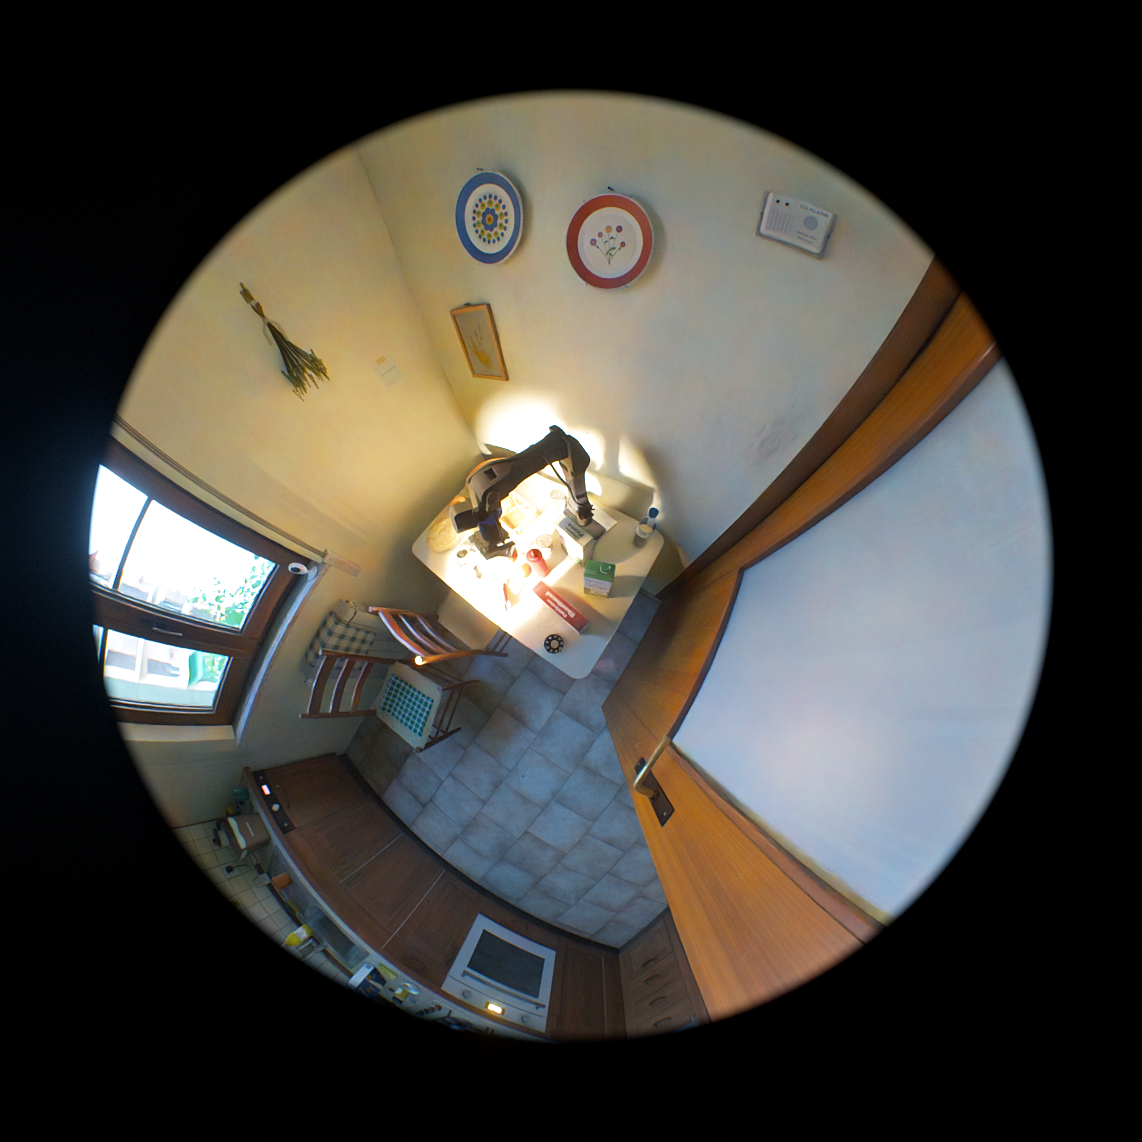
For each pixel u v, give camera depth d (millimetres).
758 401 352
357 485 734
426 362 682
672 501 776
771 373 289
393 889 432
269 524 450
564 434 530
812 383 249
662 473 699
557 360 534
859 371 170
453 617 1132
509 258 296
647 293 286
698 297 249
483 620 1120
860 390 186
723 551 795
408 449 861
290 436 417
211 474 229
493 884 775
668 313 304
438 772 1144
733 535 700
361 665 1002
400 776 1110
